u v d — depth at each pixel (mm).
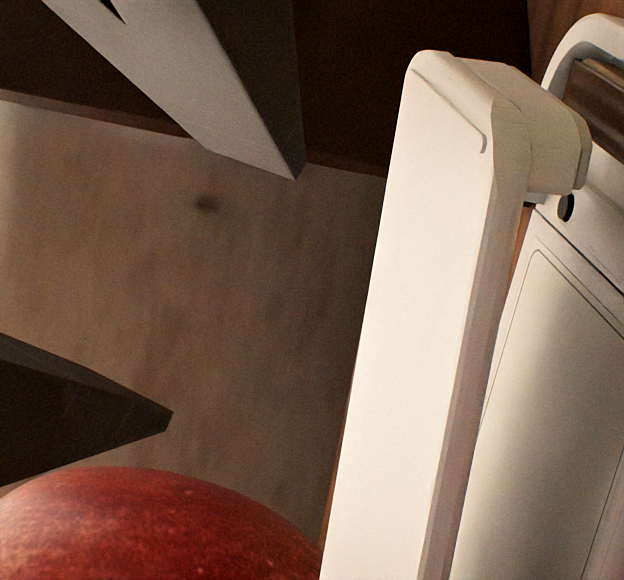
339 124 220
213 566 224
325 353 325
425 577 148
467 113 145
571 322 164
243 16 101
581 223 167
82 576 219
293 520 327
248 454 323
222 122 116
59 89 209
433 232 153
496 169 137
